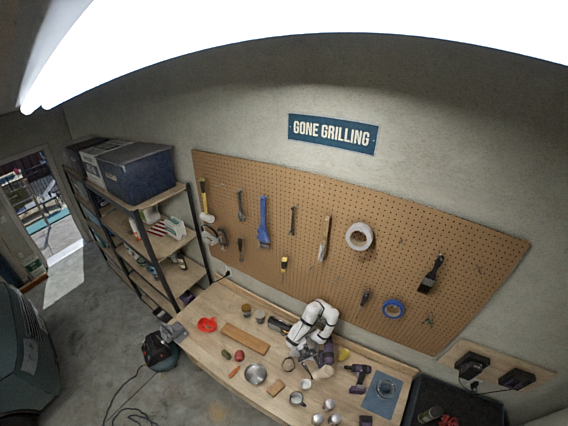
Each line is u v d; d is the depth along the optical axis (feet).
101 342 7.340
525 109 1.504
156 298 7.414
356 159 2.887
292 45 2.464
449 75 1.784
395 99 2.234
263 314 5.394
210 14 0.322
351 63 2.259
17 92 0.759
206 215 4.952
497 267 2.355
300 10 0.262
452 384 3.868
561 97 1.245
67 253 11.552
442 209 2.557
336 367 4.605
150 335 6.472
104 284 9.873
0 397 3.122
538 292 2.162
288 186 3.624
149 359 6.241
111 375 6.348
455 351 3.367
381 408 3.764
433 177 2.441
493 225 2.243
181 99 3.954
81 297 9.016
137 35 0.251
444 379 3.929
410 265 3.124
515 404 3.103
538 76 1.289
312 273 4.346
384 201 2.891
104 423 4.985
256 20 0.301
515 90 1.480
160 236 5.794
